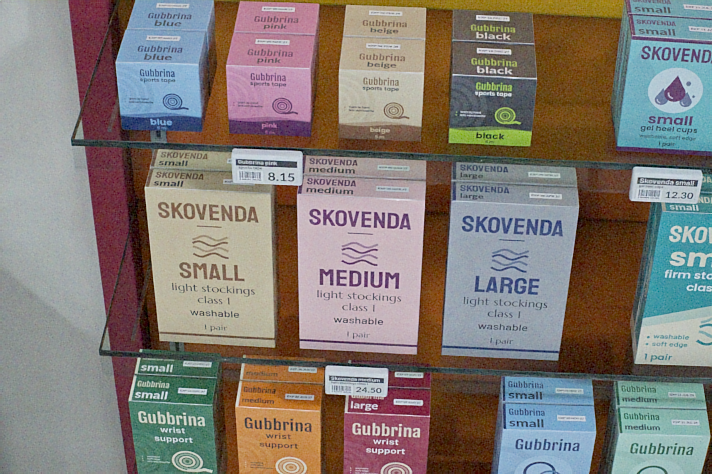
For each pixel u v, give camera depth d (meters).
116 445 2.161
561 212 1.506
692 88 1.403
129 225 1.817
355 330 1.624
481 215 1.515
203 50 1.449
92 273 1.951
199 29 1.462
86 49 1.657
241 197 1.516
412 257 1.553
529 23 1.478
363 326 1.619
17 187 1.866
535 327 1.607
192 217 1.536
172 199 1.523
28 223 1.902
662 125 1.432
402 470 1.763
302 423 1.721
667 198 1.445
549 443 1.722
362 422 1.715
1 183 1.863
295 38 1.452
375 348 1.639
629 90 1.409
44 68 1.749
